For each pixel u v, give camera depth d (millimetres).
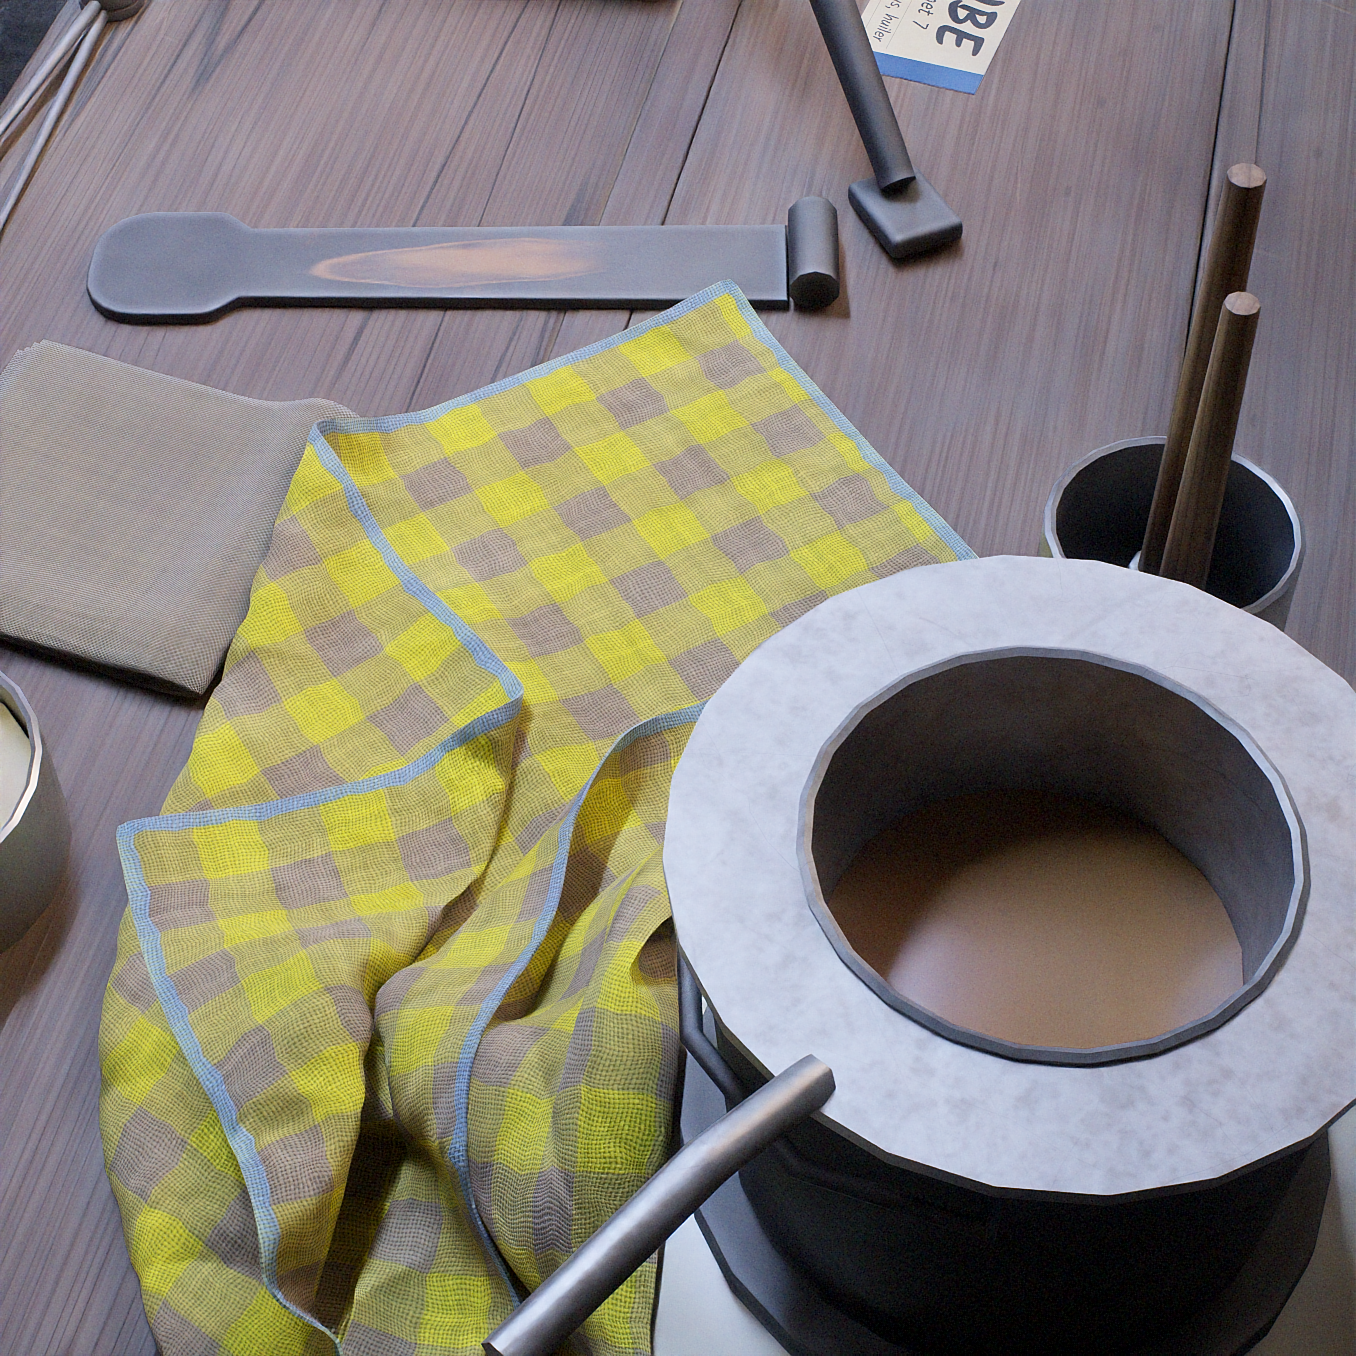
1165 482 657
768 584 772
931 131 914
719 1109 566
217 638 750
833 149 909
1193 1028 454
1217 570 713
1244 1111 445
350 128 921
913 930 520
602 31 956
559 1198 567
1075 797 541
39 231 886
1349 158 901
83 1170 648
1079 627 518
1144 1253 477
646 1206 421
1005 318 850
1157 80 932
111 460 805
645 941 584
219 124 923
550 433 816
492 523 790
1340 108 919
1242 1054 453
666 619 764
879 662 513
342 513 774
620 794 713
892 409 822
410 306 857
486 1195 594
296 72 943
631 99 929
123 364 831
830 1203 492
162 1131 637
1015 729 529
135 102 932
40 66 932
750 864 481
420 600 763
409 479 803
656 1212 421
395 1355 609
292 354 844
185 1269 617
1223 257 595
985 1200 452
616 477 803
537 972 673
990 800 541
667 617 764
